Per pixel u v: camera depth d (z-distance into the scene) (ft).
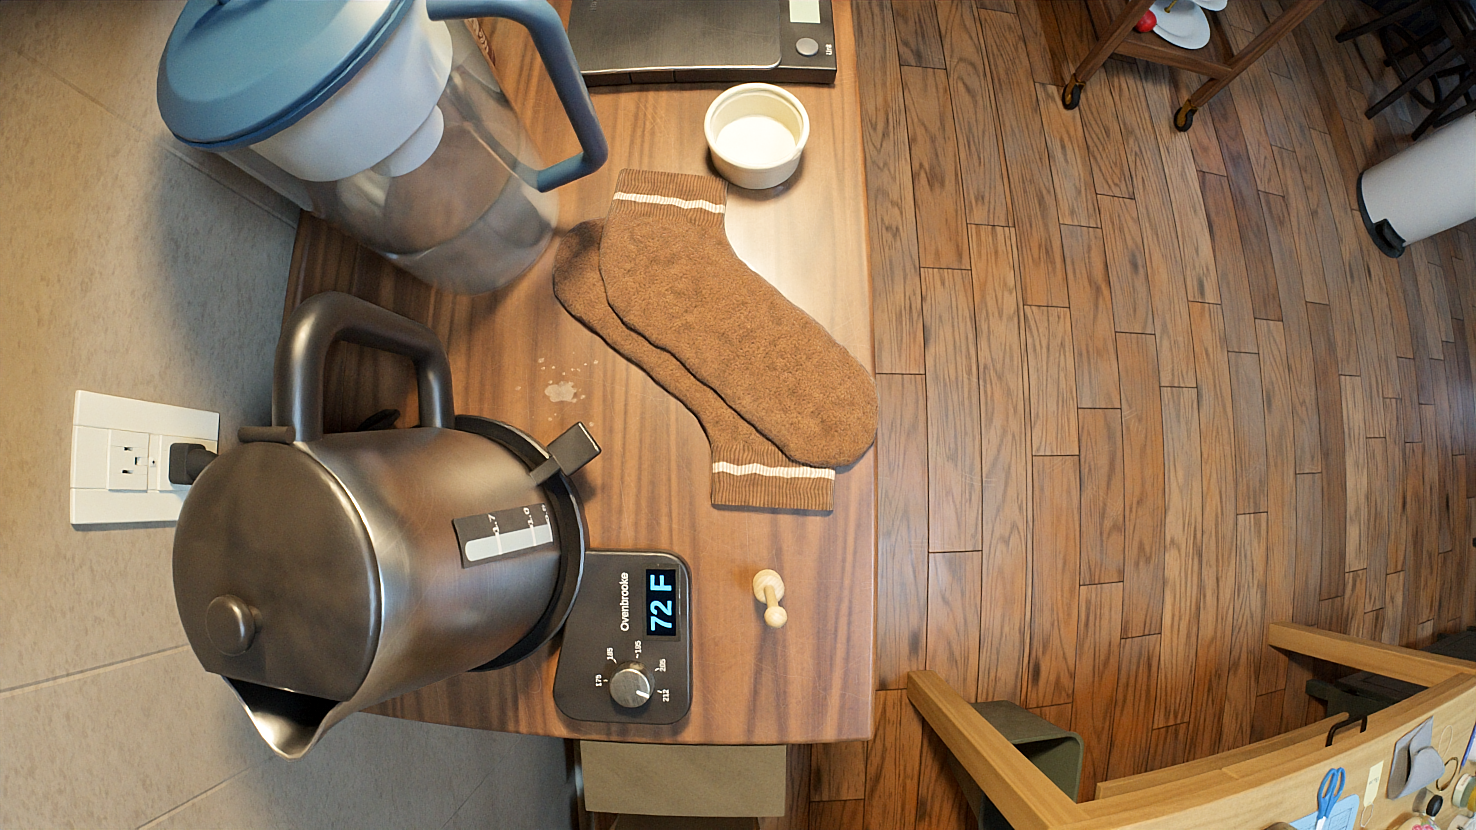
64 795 0.529
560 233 1.474
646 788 3.173
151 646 0.822
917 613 4.215
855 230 1.479
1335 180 4.620
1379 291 4.508
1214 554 4.255
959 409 4.352
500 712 1.364
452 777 2.067
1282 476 4.318
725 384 1.388
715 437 1.403
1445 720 1.706
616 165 1.492
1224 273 4.483
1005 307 4.427
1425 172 3.615
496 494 1.059
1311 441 4.350
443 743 2.037
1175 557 4.254
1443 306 4.517
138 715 0.753
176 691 0.866
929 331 4.404
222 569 0.652
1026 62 4.647
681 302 1.403
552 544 1.222
